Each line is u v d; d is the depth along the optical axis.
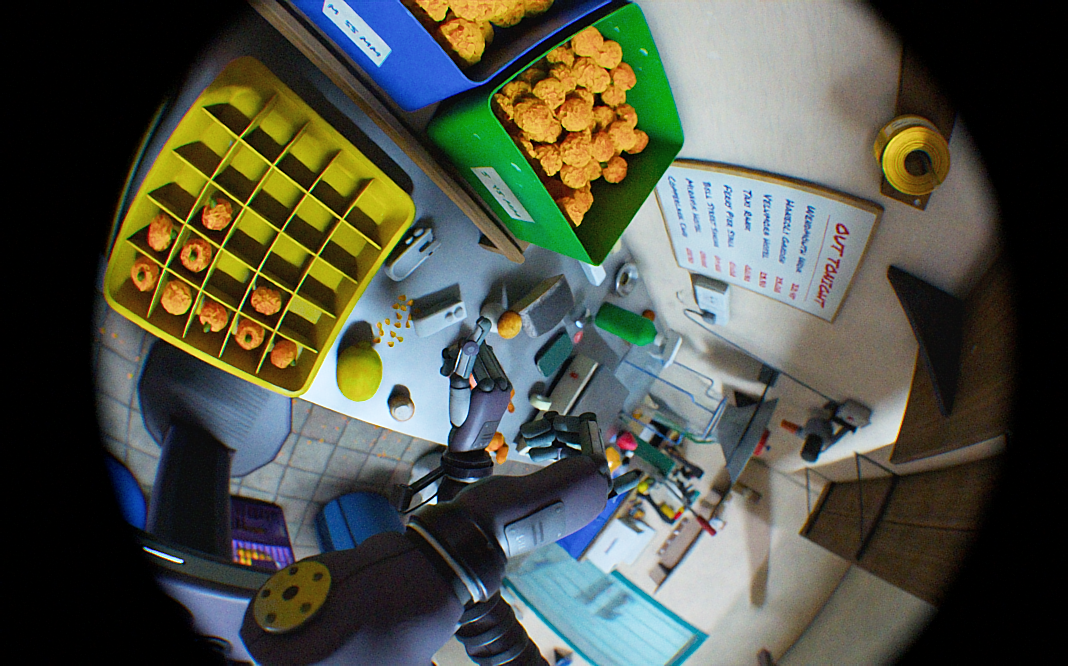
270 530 1.021
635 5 0.229
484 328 0.311
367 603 0.086
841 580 1.607
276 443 0.807
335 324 0.366
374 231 0.392
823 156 0.278
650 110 0.389
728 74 0.271
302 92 0.229
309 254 0.335
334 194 0.327
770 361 0.892
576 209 0.357
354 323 0.425
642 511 2.765
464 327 0.584
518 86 0.273
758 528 2.286
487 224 0.401
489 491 0.163
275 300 0.294
